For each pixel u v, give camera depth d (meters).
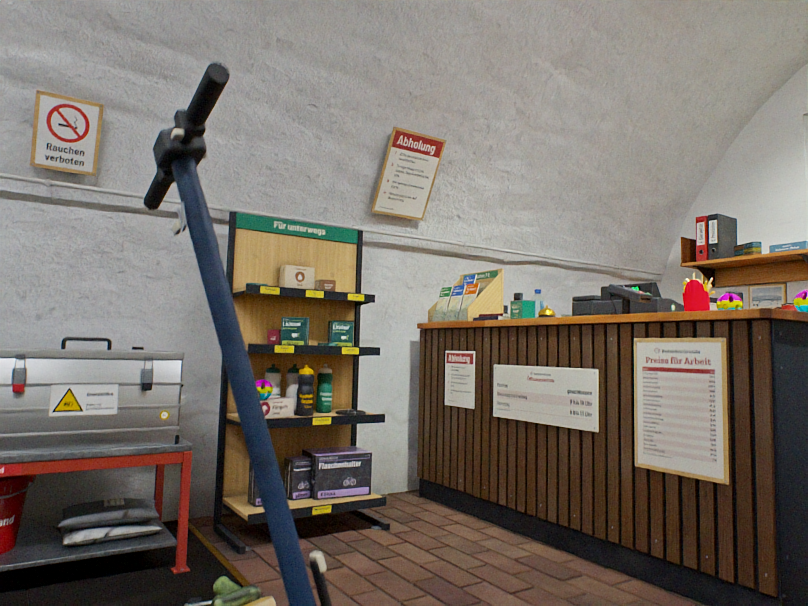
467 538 2.572
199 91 0.831
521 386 2.662
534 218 3.776
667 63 3.502
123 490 2.625
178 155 0.955
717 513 1.924
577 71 3.318
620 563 2.214
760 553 1.792
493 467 2.789
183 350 2.786
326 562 2.238
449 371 3.109
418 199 3.247
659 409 2.093
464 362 3.011
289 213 2.971
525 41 3.049
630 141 3.827
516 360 2.714
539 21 2.999
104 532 2.090
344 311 2.996
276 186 2.891
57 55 2.270
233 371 0.920
